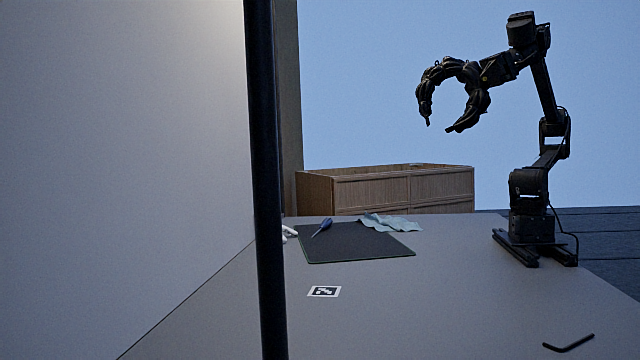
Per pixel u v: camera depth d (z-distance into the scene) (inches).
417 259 42.92
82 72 22.47
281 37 103.96
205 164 39.15
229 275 40.09
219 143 42.88
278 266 10.97
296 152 122.28
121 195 25.84
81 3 22.41
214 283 37.94
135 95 27.66
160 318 30.04
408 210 99.55
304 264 42.78
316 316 30.07
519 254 41.15
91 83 23.21
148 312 28.47
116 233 25.20
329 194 93.70
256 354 24.94
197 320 30.05
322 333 27.38
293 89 120.14
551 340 24.95
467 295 32.75
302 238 53.33
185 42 35.42
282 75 103.94
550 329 26.36
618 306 29.13
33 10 19.05
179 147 33.93
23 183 18.37
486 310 29.79
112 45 25.20
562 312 28.74
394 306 31.29
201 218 37.89
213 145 41.25
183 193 34.43
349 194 93.42
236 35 49.13
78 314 21.61
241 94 50.55
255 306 32.31
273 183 10.75
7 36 17.60
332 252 46.26
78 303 21.65
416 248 47.11
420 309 30.53
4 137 17.41
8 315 17.29
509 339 25.39
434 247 47.20
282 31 105.52
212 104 41.24
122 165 26.03
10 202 17.64
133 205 27.13
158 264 30.06
